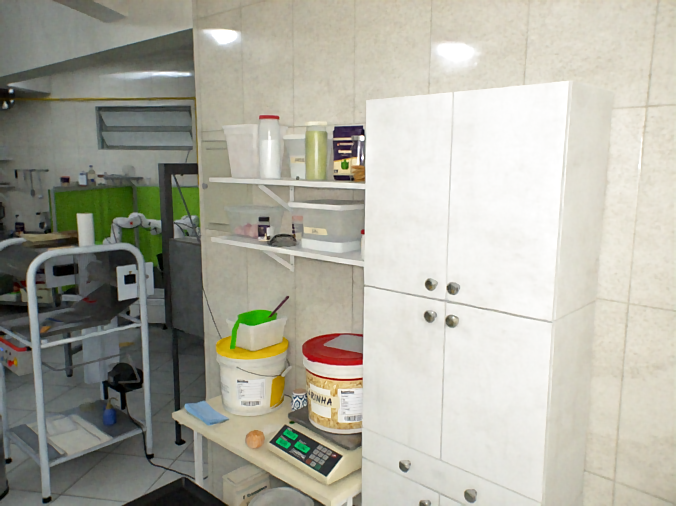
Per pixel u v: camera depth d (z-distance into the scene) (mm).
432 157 1528
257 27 2400
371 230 1702
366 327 1761
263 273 2563
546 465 1429
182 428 3931
